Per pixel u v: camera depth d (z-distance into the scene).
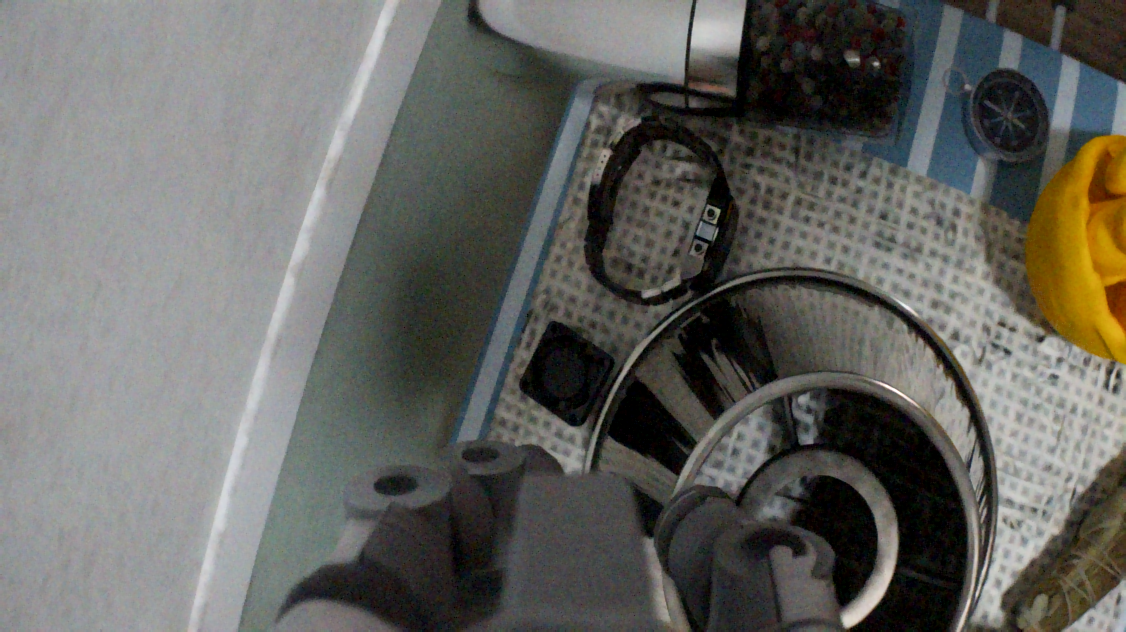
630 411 0.303
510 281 0.359
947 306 0.306
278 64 0.236
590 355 0.343
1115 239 0.226
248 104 0.229
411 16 0.292
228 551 0.281
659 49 0.292
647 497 0.247
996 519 0.284
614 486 0.083
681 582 0.164
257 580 0.321
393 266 0.362
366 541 0.117
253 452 0.281
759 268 0.329
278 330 0.276
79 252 0.179
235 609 0.297
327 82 0.266
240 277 0.253
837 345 0.240
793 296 0.296
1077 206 0.237
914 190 0.315
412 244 0.374
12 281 0.159
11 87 0.143
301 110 0.257
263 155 0.245
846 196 0.322
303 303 0.286
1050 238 0.247
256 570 0.318
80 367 0.190
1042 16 1.094
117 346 0.203
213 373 0.253
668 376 0.286
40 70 0.149
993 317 0.300
